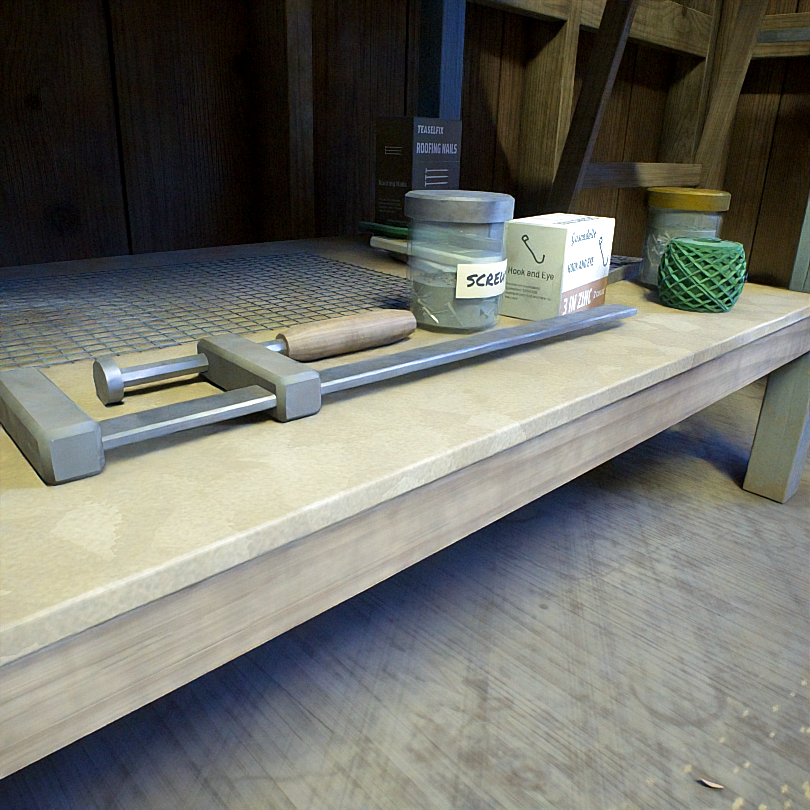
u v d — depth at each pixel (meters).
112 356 0.390
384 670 0.467
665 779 0.388
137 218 0.856
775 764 0.399
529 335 0.410
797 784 0.385
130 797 0.368
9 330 0.430
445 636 0.501
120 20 0.776
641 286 0.637
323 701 0.439
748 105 1.634
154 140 0.843
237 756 0.396
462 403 0.335
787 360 0.593
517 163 1.336
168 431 0.269
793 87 1.554
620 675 0.467
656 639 0.503
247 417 0.311
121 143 0.818
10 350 0.396
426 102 0.931
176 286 0.570
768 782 0.387
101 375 0.313
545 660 0.480
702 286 0.528
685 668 0.475
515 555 0.603
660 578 0.576
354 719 0.425
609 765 0.397
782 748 0.410
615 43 0.913
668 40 1.428
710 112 1.248
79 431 0.243
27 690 0.185
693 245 0.528
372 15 1.010
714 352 0.458
